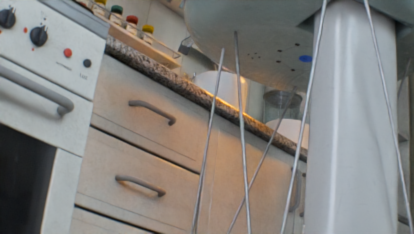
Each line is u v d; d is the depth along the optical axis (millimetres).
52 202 1049
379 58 1009
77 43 1183
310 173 997
